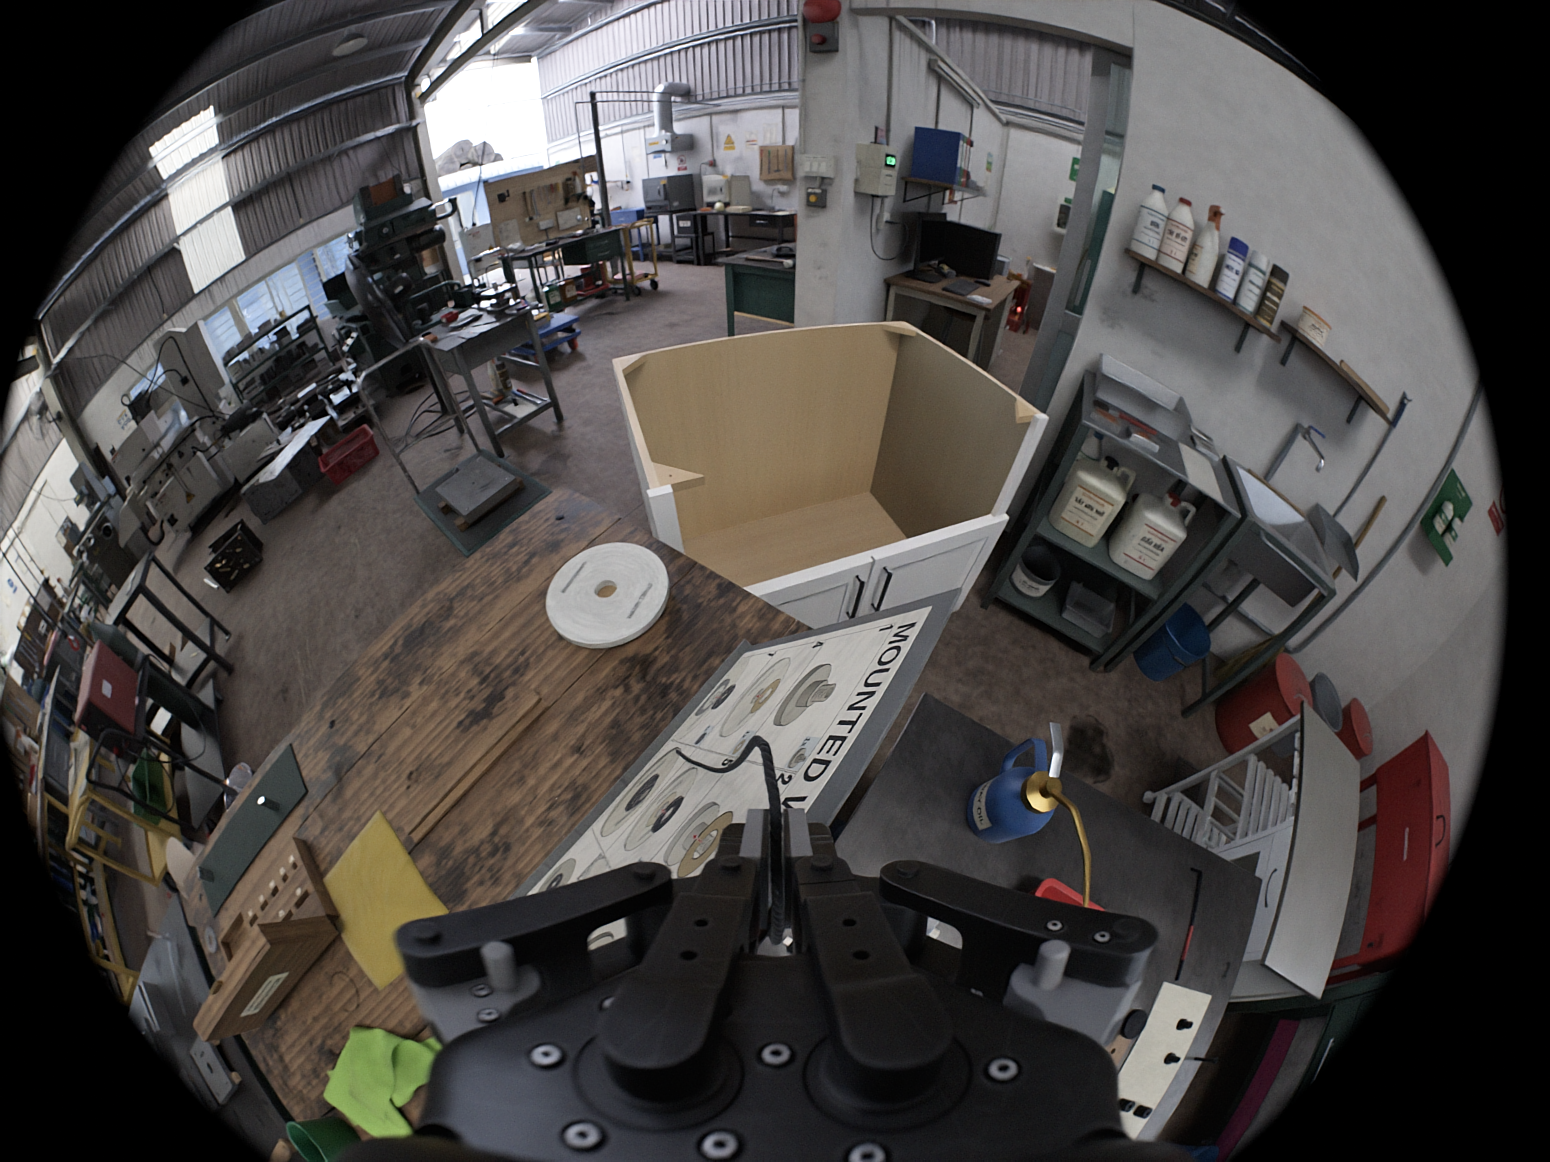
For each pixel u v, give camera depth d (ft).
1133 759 3.702
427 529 6.389
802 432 4.679
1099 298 3.199
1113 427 2.918
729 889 0.248
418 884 1.170
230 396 11.030
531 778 1.504
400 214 9.853
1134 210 2.276
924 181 5.247
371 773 1.442
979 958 0.177
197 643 3.671
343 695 1.675
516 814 1.408
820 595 3.445
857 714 0.841
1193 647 3.956
